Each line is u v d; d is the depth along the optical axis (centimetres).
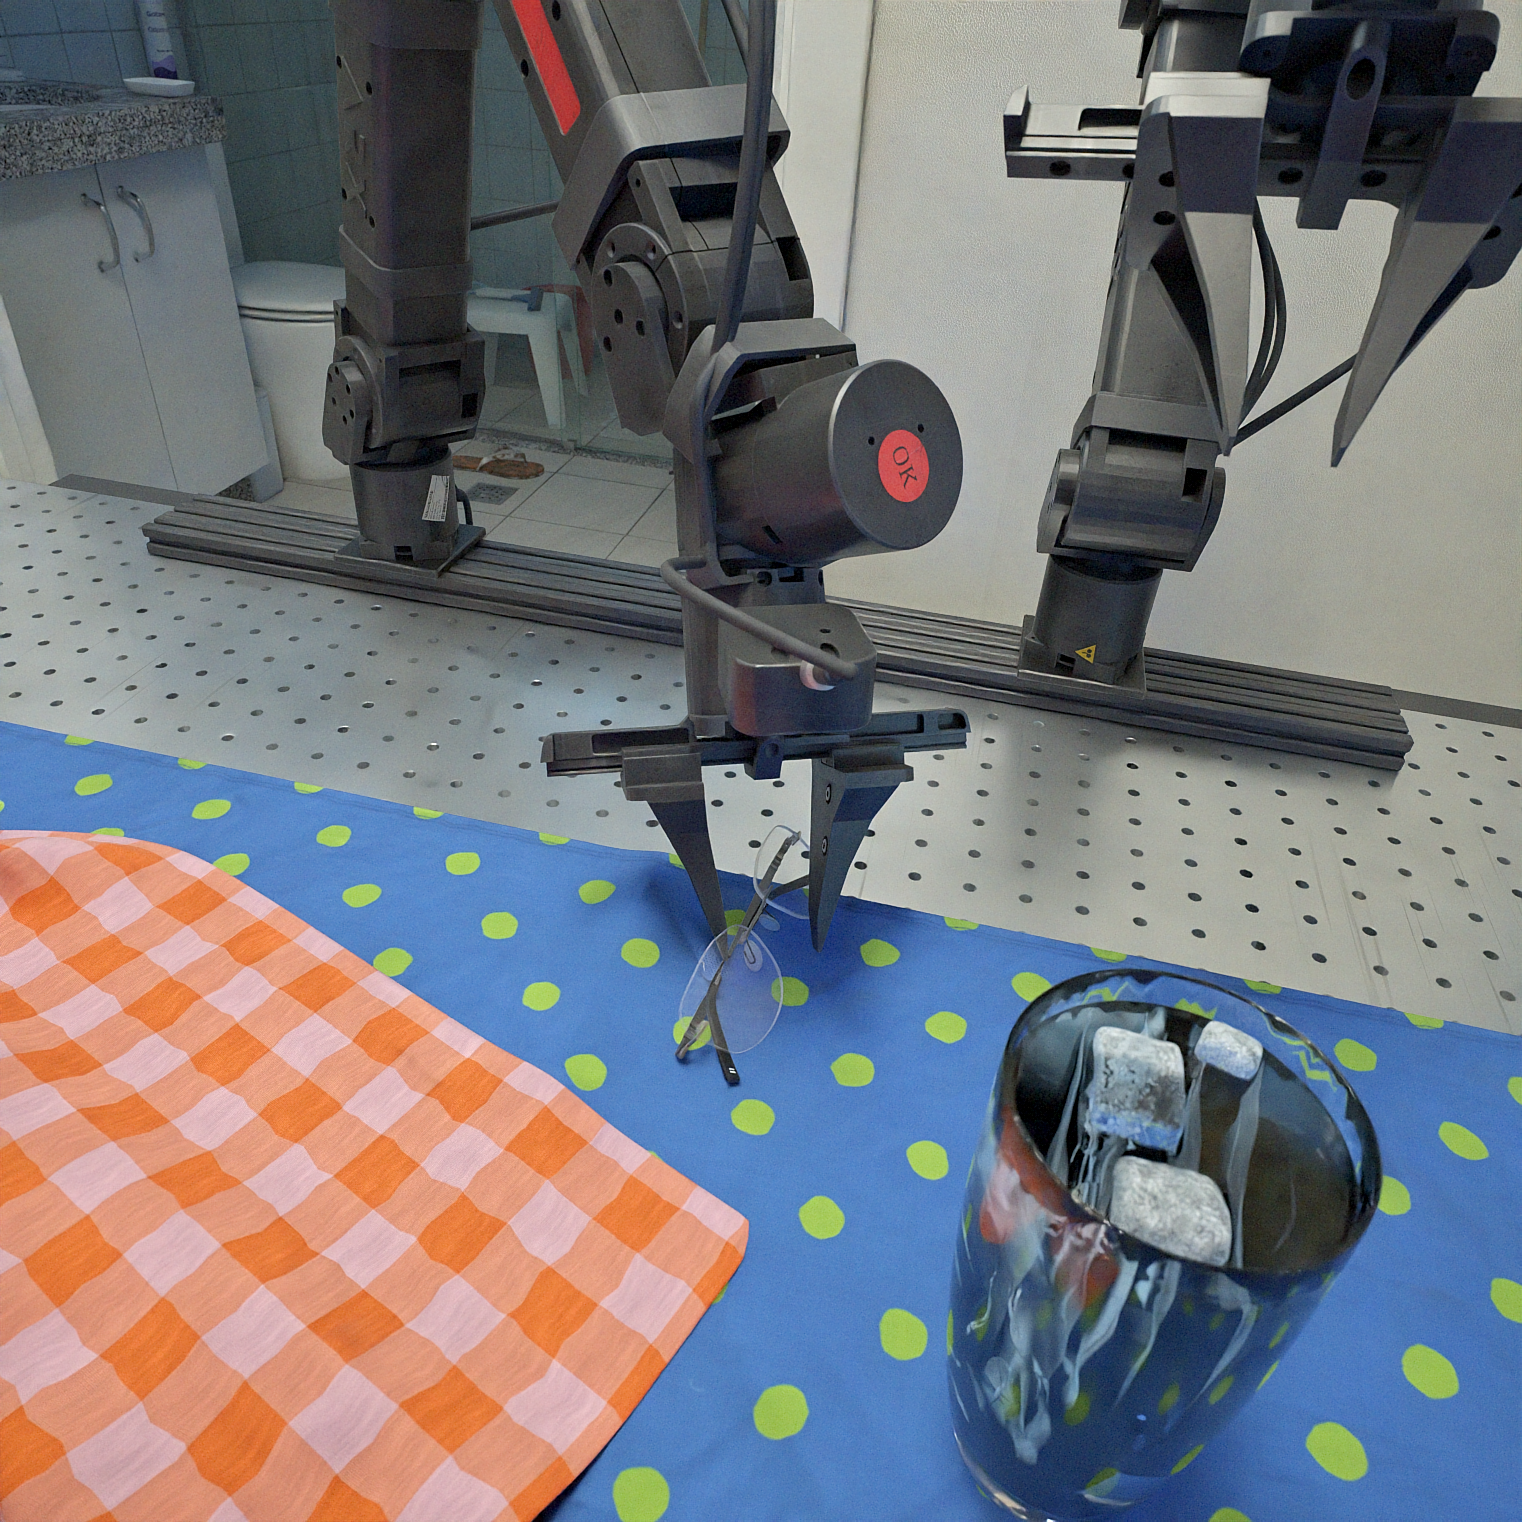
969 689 64.6
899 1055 43.2
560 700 62.3
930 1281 35.8
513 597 68.6
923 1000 45.5
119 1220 34.4
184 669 62.7
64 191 192.4
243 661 63.7
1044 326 85.5
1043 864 53.1
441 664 64.7
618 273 39.4
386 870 50.1
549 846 52.0
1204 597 94.3
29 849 46.0
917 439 37.5
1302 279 79.7
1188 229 28.6
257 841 51.2
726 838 53.3
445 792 55.0
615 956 46.0
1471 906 52.3
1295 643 94.6
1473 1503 31.4
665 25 40.2
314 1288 33.8
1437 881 53.7
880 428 36.6
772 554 41.1
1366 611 91.6
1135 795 58.5
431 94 51.8
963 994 45.9
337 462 282.7
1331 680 64.8
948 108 79.1
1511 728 65.5
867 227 84.7
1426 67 27.9
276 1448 29.9
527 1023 43.4
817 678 33.1
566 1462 30.4
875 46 78.1
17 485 81.4
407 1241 35.6
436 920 47.7
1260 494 88.6
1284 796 58.7
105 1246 33.9
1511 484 83.8
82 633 65.2
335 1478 29.2
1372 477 85.9
